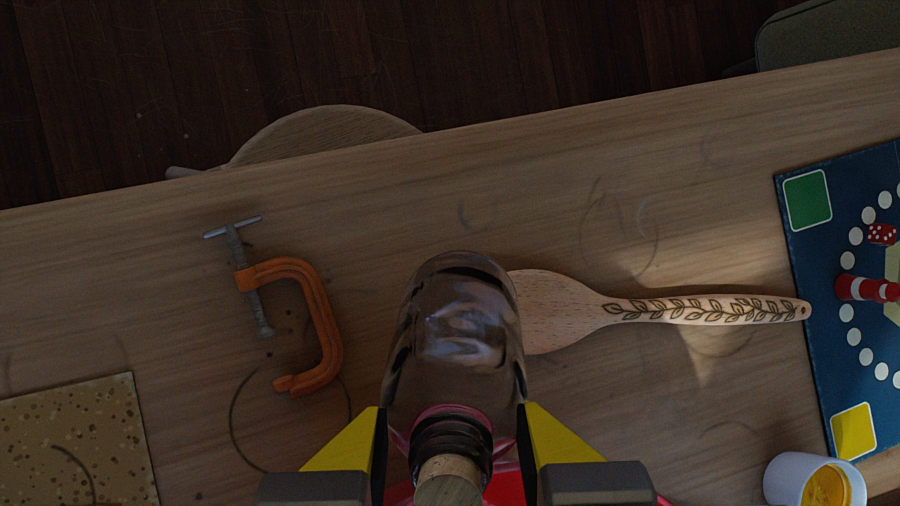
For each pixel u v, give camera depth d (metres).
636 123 0.550
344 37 1.228
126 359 0.448
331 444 0.170
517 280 0.512
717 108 0.571
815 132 0.600
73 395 0.437
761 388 0.591
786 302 0.579
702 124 0.567
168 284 0.454
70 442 0.437
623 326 0.551
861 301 0.614
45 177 1.100
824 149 0.603
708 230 0.572
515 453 0.528
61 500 0.437
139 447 0.449
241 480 0.470
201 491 0.463
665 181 0.559
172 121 1.151
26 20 1.087
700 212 0.569
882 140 0.622
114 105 1.126
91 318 0.442
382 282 0.495
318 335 0.474
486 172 0.515
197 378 0.461
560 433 0.173
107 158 1.125
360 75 1.238
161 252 0.452
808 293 0.597
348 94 1.233
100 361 0.444
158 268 0.452
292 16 1.202
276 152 0.764
